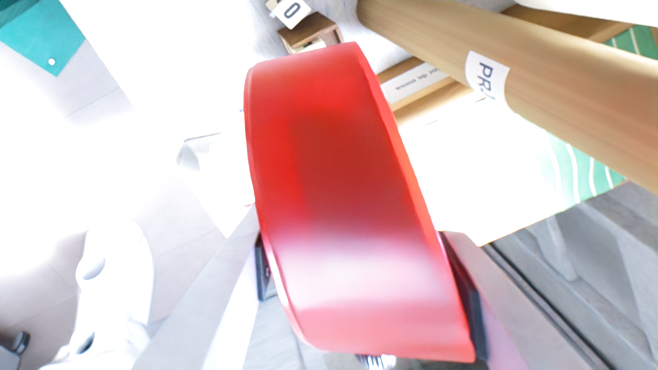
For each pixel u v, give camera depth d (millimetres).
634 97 194
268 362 1291
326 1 466
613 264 688
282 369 1253
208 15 468
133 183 1424
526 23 281
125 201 1446
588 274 787
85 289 1180
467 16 315
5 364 1493
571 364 65
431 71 447
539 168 410
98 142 1370
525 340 71
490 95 281
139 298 1377
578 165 408
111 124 1350
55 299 1580
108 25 469
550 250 710
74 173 1405
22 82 1295
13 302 1579
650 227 467
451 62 312
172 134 515
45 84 1299
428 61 351
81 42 1246
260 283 108
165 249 1518
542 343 70
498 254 1187
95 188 1426
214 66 488
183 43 478
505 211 426
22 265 1524
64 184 1418
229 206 552
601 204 511
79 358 1004
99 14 464
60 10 1213
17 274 1537
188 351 70
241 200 549
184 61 485
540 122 243
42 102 1318
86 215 1461
